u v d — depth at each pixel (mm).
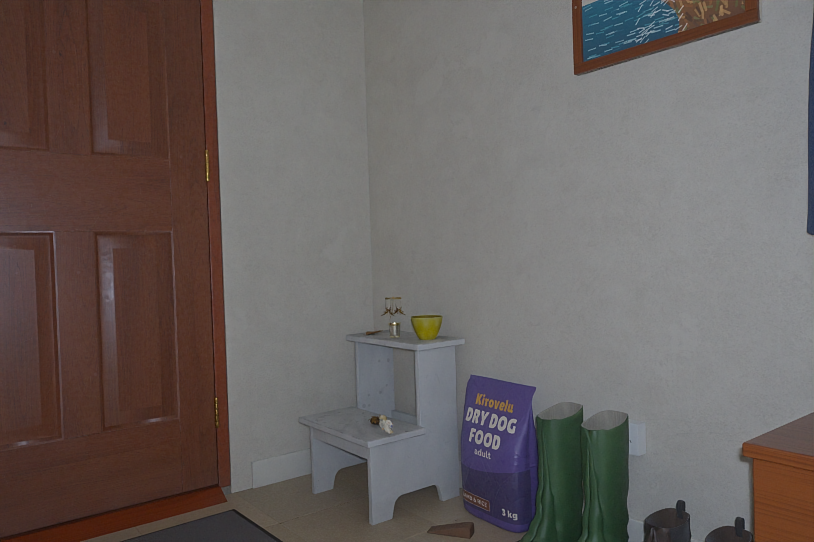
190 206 2051
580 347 1721
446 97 2103
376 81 2406
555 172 1765
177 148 2026
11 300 1752
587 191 1685
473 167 2016
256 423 2179
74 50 1847
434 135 2157
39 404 1792
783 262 1316
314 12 2326
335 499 2039
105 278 1904
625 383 1617
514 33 1863
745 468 1391
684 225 1479
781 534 956
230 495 2104
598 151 1654
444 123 2116
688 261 1475
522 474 1737
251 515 1932
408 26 2245
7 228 1744
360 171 2445
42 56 1805
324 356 2344
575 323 1731
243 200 2155
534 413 1856
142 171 1961
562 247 1756
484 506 1823
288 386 2254
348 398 2407
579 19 1656
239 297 2144
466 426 1899
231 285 2127
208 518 1906
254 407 2175
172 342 2023
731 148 1390
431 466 1967
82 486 1854
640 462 1592
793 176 1295
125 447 1927
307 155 2305
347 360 2405
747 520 1392
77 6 1853
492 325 1976
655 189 1533
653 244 1542
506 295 1926
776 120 1316
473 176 2018
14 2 1760
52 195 1811
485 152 1973
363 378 2211
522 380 1888
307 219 2304
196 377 2060
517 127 1867
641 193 1562
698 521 1479
